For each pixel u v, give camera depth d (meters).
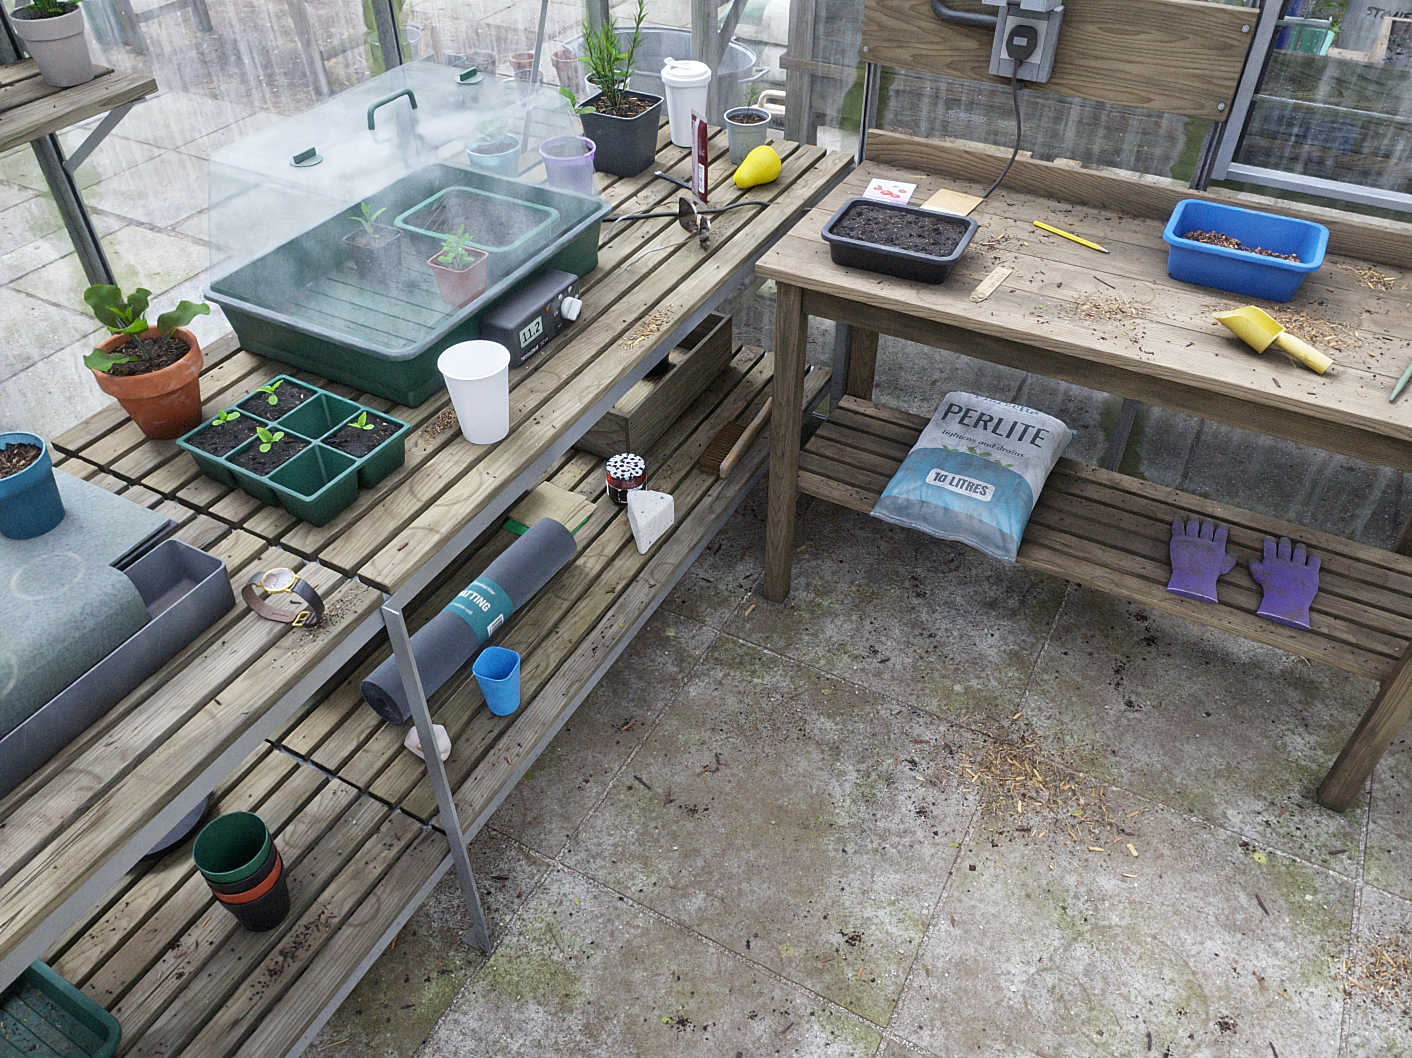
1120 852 1.853
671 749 2.020
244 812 1.383
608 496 2.115
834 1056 1.599
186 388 1.389
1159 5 1.719
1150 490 2.121
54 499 1.173
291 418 1.372
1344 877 1.818
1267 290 1.673
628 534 2.031
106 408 1.480
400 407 1.478
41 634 1.068
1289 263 1.619
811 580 2.358
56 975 1.338
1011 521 1.939
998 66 1.857
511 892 1.802
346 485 1.295
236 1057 1.316
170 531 1.197
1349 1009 1.651
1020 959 1.711
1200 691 2.119
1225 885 1.806
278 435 1.312
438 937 1.743
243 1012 1.357
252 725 1.089
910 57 1.955
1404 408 1.465
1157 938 1.736
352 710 1.728
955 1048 1.608
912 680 2.143
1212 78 1.743
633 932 1.747
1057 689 2.125
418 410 1.473
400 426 1.353
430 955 1.720
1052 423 2.137
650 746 2.025
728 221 1.900
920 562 2.399
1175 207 1.877
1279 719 2.066
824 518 2.513
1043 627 2.249
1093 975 1.691
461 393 1.352
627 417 2.088
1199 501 2.095
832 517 2.515
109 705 1.079
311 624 1.165
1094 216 1.907
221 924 1.446
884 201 1.831
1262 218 1.744
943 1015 1.645
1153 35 1.747
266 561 1.248
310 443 1.328
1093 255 1.798
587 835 1.883
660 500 2.000
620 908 1.779
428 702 1.730
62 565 1.140
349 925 1.444
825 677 2.150
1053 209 1.929
